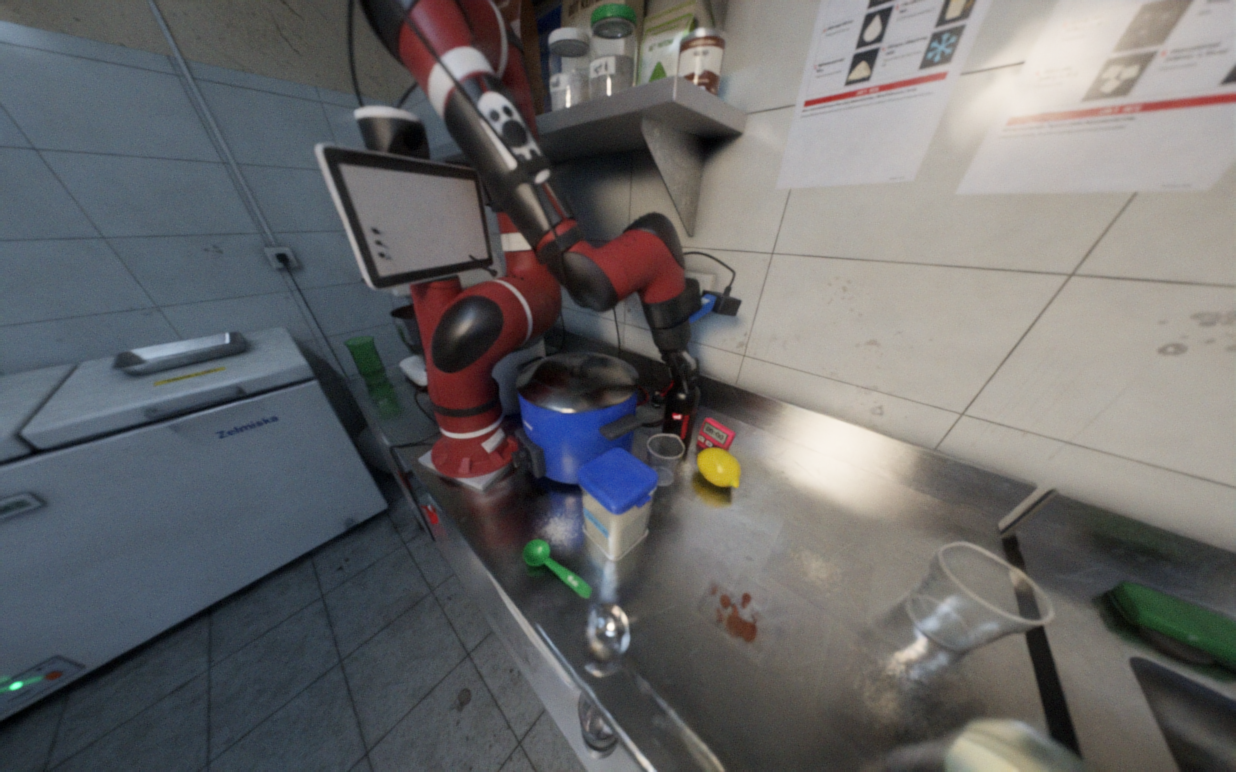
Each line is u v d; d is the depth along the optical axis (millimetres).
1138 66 351
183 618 1068
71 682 972
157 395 870
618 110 499
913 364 578
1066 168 403
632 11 492
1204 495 428
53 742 862
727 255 725
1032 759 258
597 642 404
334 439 1212
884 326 585
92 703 930
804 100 540
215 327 1319
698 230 747
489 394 611
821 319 649
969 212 469
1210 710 376
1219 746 382
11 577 788
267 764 828
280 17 1168
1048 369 476
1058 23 371
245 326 1381
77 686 964
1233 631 391
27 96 902
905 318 561
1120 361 432
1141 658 396
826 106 525
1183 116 345
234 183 1223
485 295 501
